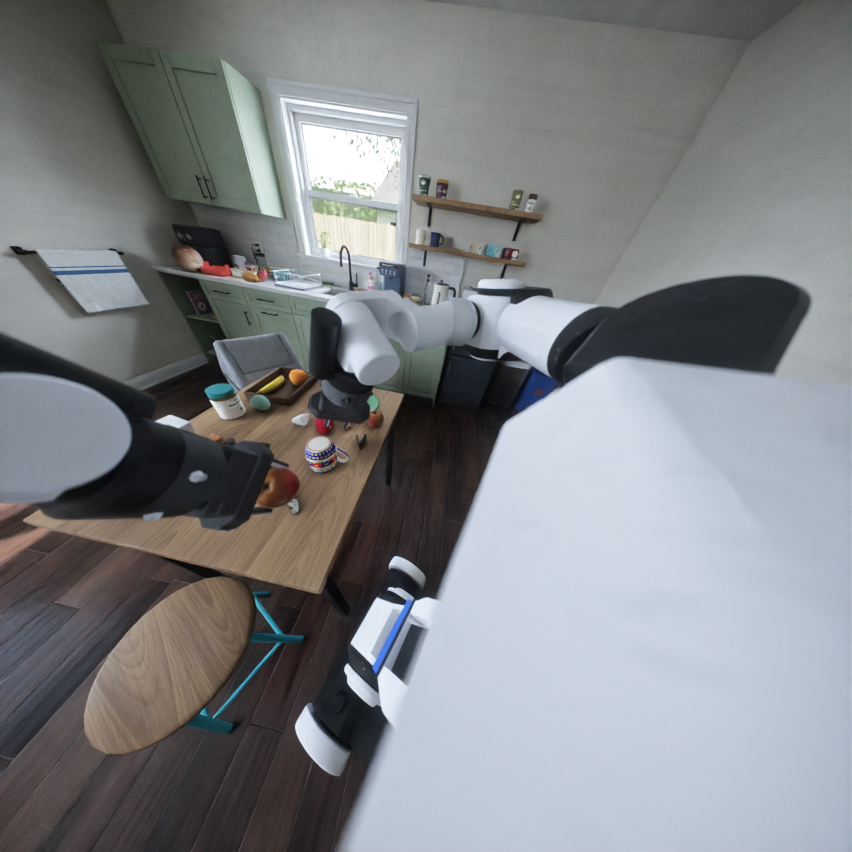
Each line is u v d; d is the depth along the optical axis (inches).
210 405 75.33
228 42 56.16
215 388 28.24
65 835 22.33
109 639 32.59
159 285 76.25
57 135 52.68
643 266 61.03
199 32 55.89
